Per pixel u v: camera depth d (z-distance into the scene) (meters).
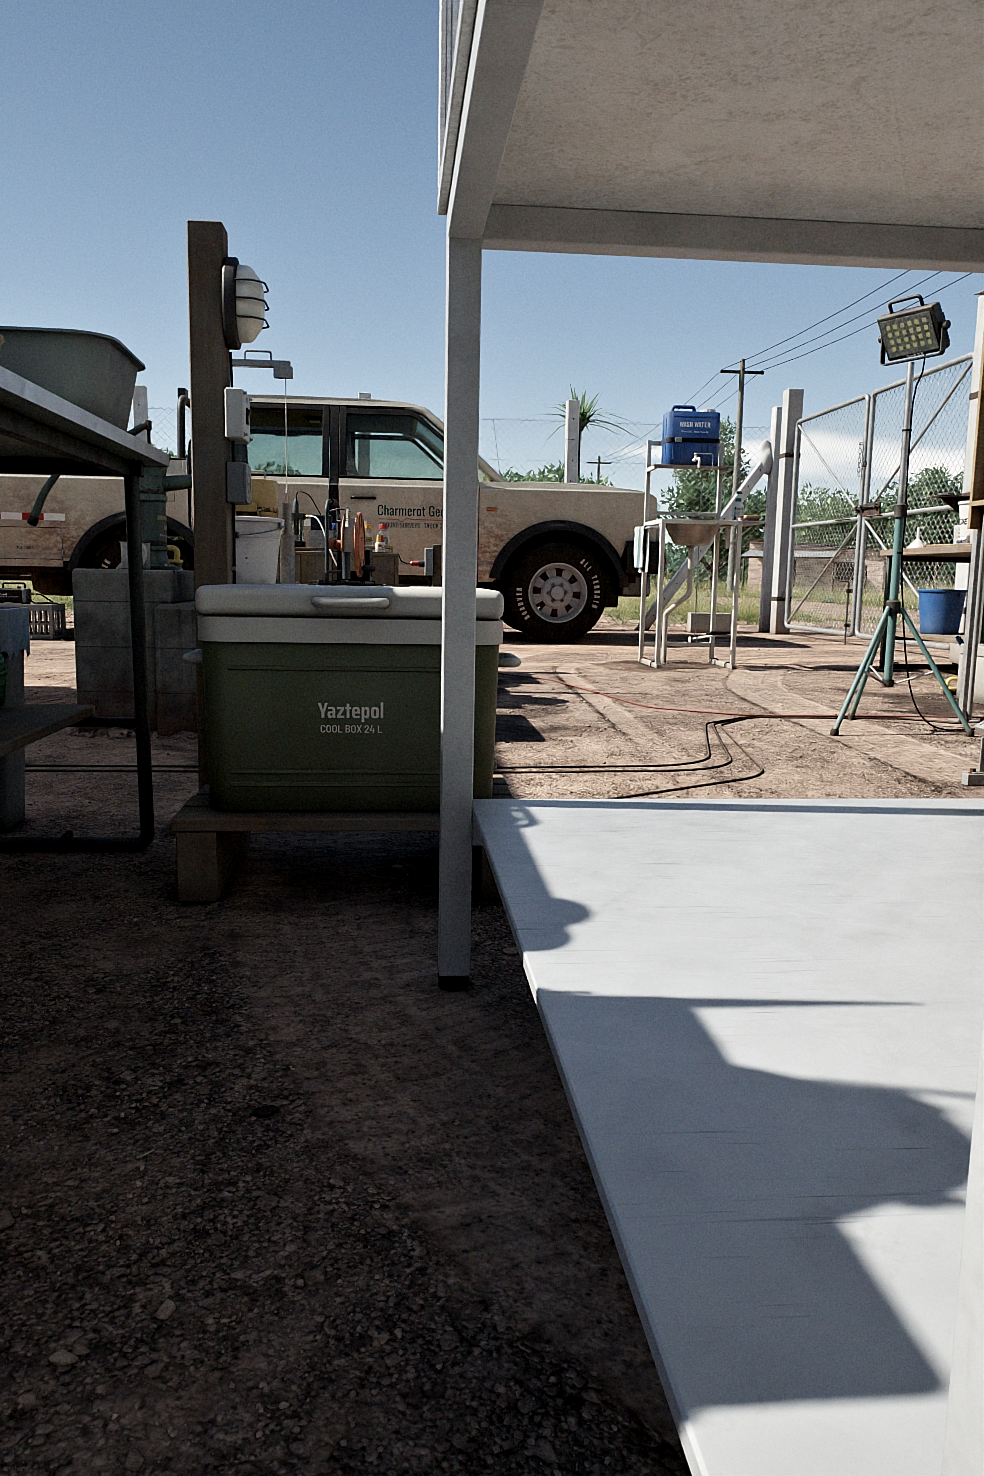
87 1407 0.636
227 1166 0.896
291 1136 0.946
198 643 2.005
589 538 7.994
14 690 2.026
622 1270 0.770
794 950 0.775
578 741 3.271
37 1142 0.926
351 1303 0.731
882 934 0.815
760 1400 0.348
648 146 0.993
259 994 1.261
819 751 3.168
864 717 3.958
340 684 1.615
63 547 7.725
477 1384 0.659
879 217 1.174
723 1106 0.543
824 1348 0.373
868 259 1.203
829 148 0.990
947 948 0.786
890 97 0.884
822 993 0.695
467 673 1.225
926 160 1.014
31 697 4.133
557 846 1.064
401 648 1.614
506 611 9.616
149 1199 0.847
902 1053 0.608
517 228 1.159
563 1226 0.821
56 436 1.413
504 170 1.059
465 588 1.211
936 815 1.240
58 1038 1.134
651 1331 0.383
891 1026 0.645
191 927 1.496
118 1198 0.848
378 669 1.614
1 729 1.571
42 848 1.880
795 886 0.939
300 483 7.781
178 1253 0.781
